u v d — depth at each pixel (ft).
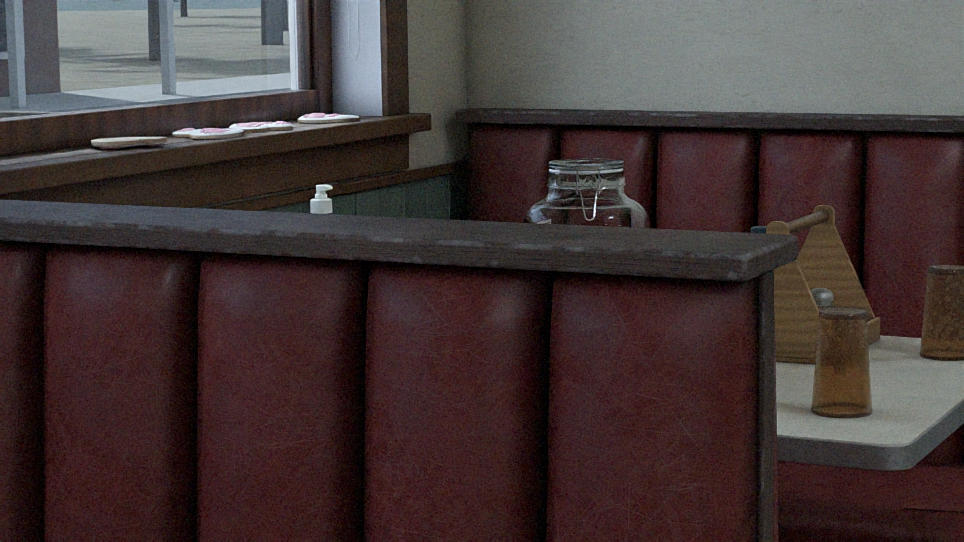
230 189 10.351
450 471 6.054
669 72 12.154
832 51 11.679
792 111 11.837
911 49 11.468
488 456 6.024
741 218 11.678
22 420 6.897
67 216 6.811
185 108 10.595
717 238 5.974
